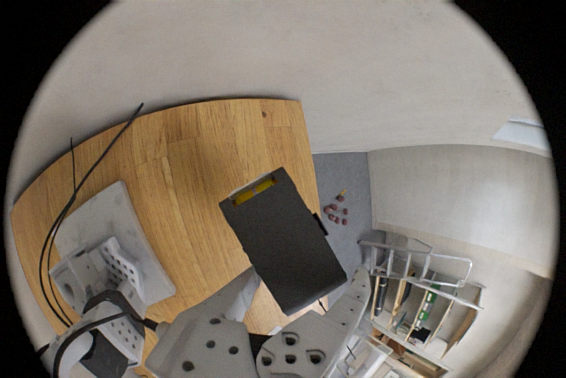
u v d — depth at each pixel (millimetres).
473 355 668
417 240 1534
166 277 163
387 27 55
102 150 105
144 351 155
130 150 126
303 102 264
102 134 100
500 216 514
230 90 175
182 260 179
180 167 161
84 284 63
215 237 195
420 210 1281
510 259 406
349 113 346
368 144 1061
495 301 616
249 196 97
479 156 596
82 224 95
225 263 207
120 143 117
